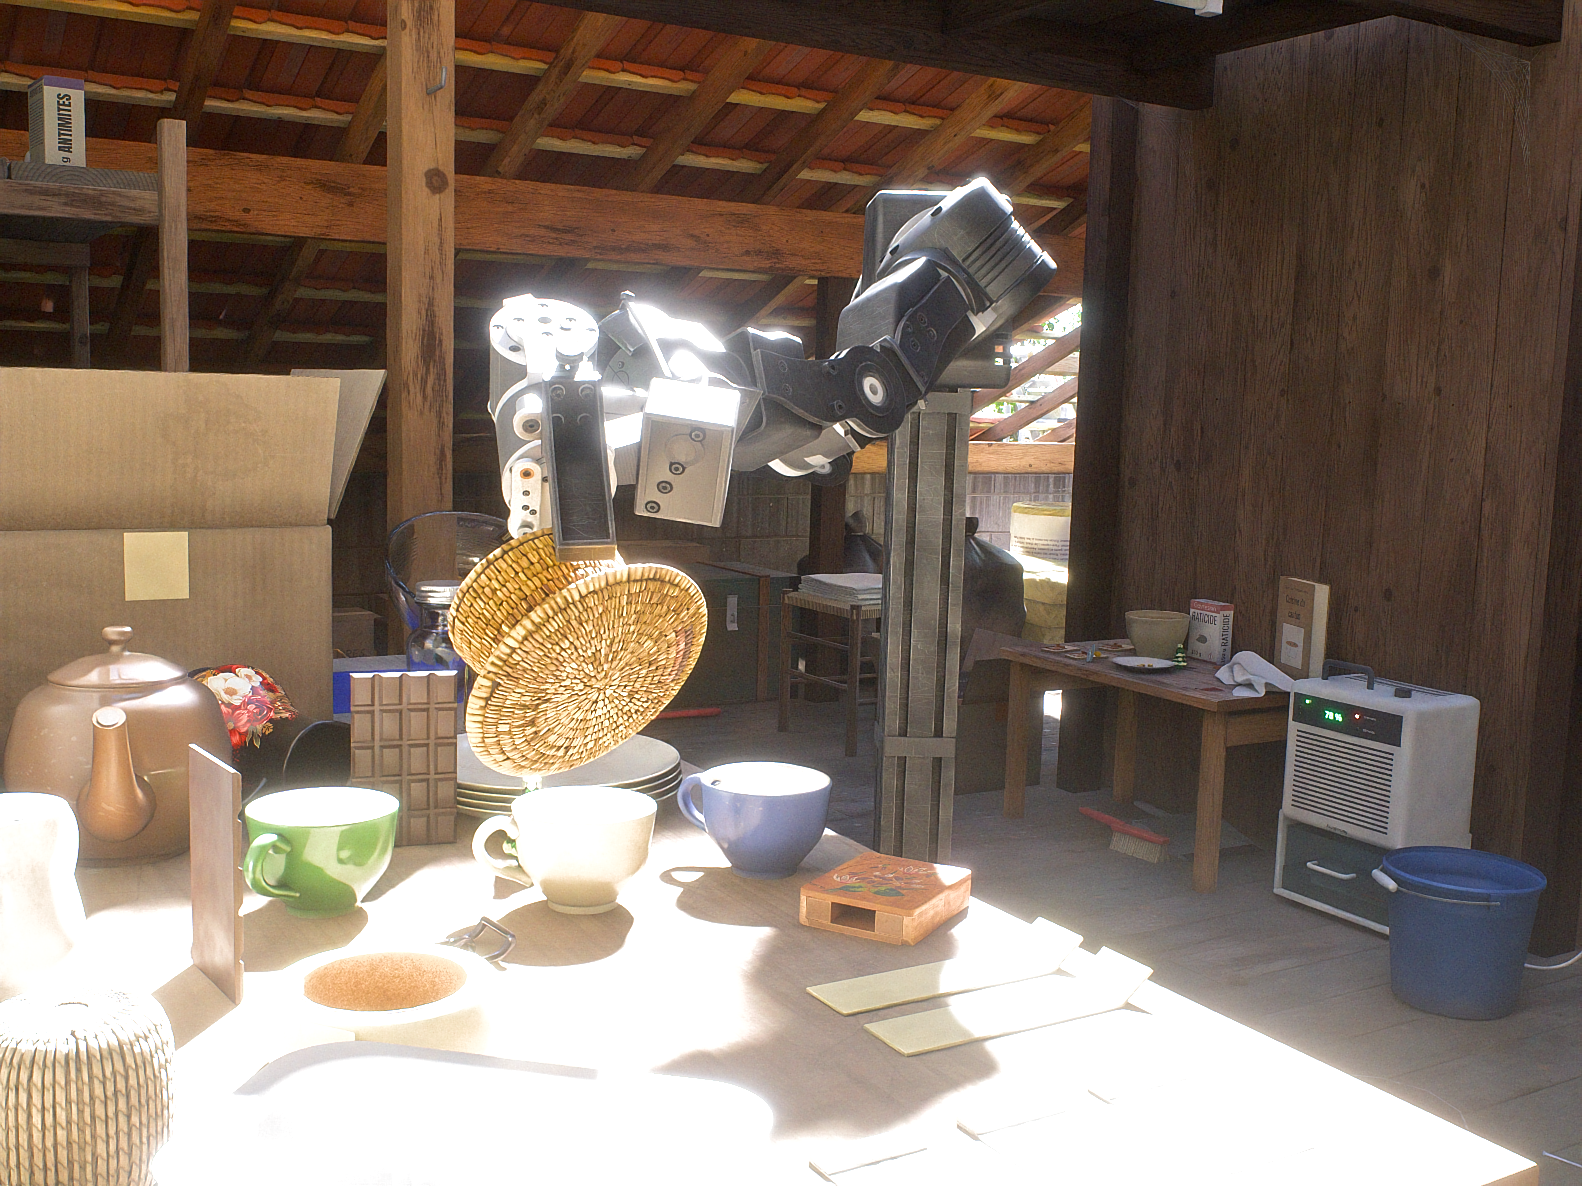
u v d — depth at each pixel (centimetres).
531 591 66.4
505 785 113.8
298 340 577.3
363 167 449.5
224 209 431.7
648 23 426.2
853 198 550.9
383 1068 58.6
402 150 200.9
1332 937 322.2
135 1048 58.3
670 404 77.5
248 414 122.9
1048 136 518.3
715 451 77.8
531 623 63.3
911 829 131.5
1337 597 370.8
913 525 129.2
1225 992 290.0
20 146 404.3
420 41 200.2
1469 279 337.0
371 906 94.0
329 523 640.2
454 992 75.1
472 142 470.5
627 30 428.5
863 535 597.3
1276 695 349.1
